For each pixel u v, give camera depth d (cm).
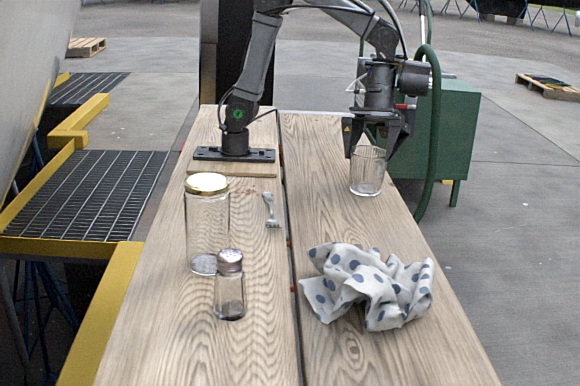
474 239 228.2
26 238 192.2
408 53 746.5
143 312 68.8
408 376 60.0
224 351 62.9
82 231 217.1
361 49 295.8
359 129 112.5
